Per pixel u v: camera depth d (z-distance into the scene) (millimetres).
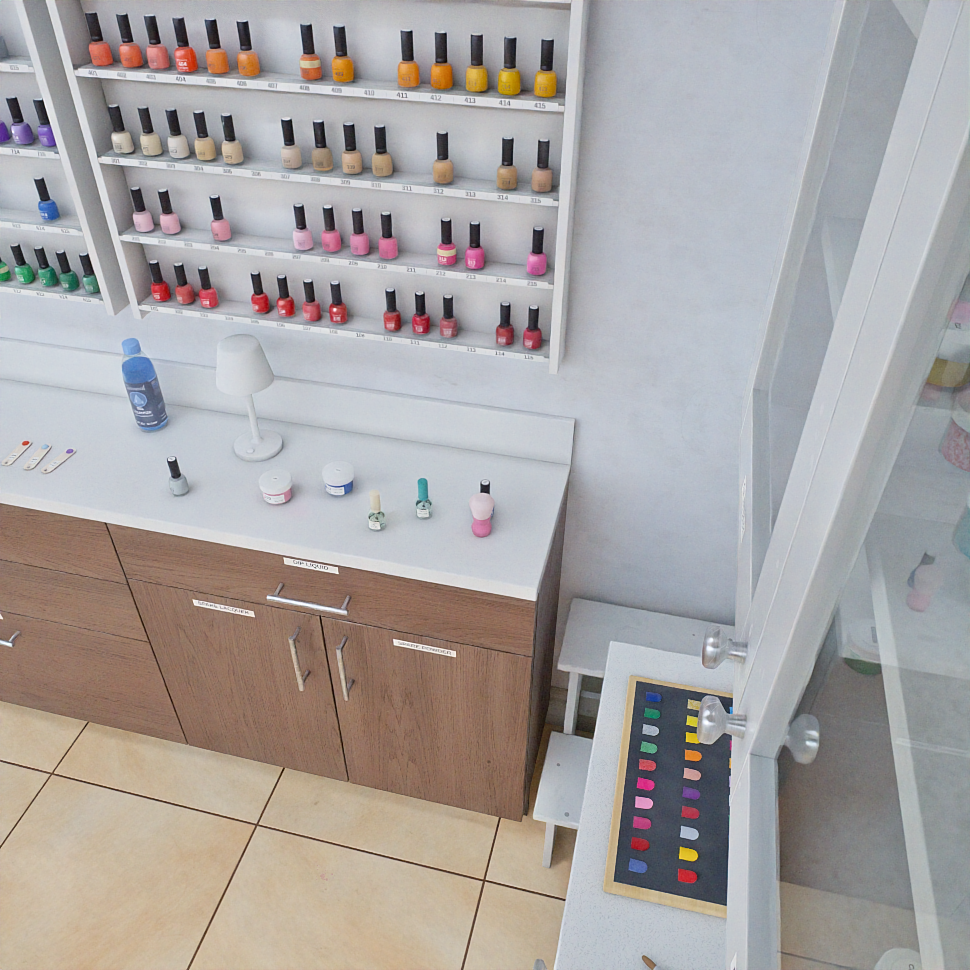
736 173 1251
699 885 935
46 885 1844
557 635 1976
